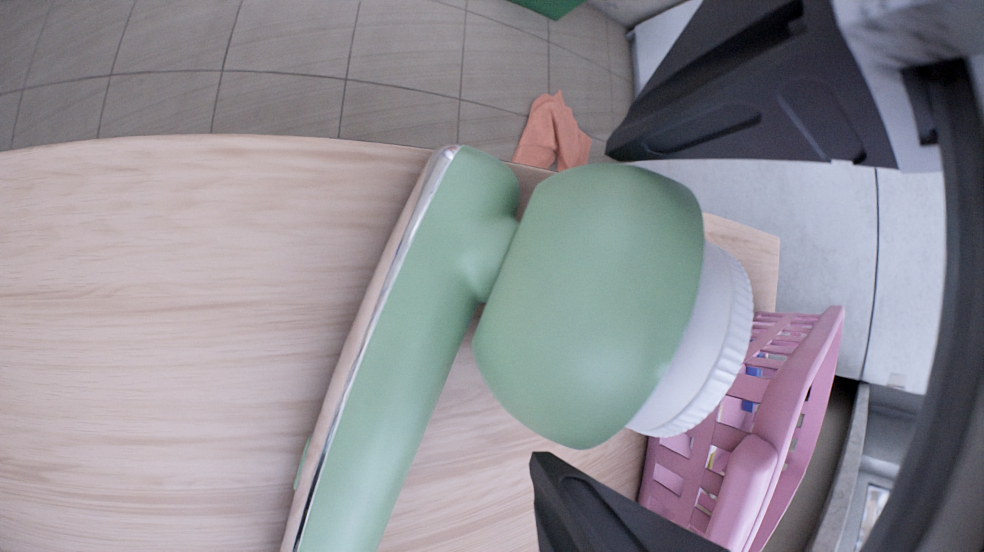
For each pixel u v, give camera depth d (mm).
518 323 62
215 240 71
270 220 78
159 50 481
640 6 1091
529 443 130
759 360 141
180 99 544
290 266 82
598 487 68
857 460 296
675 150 67
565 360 57
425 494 108
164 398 64
